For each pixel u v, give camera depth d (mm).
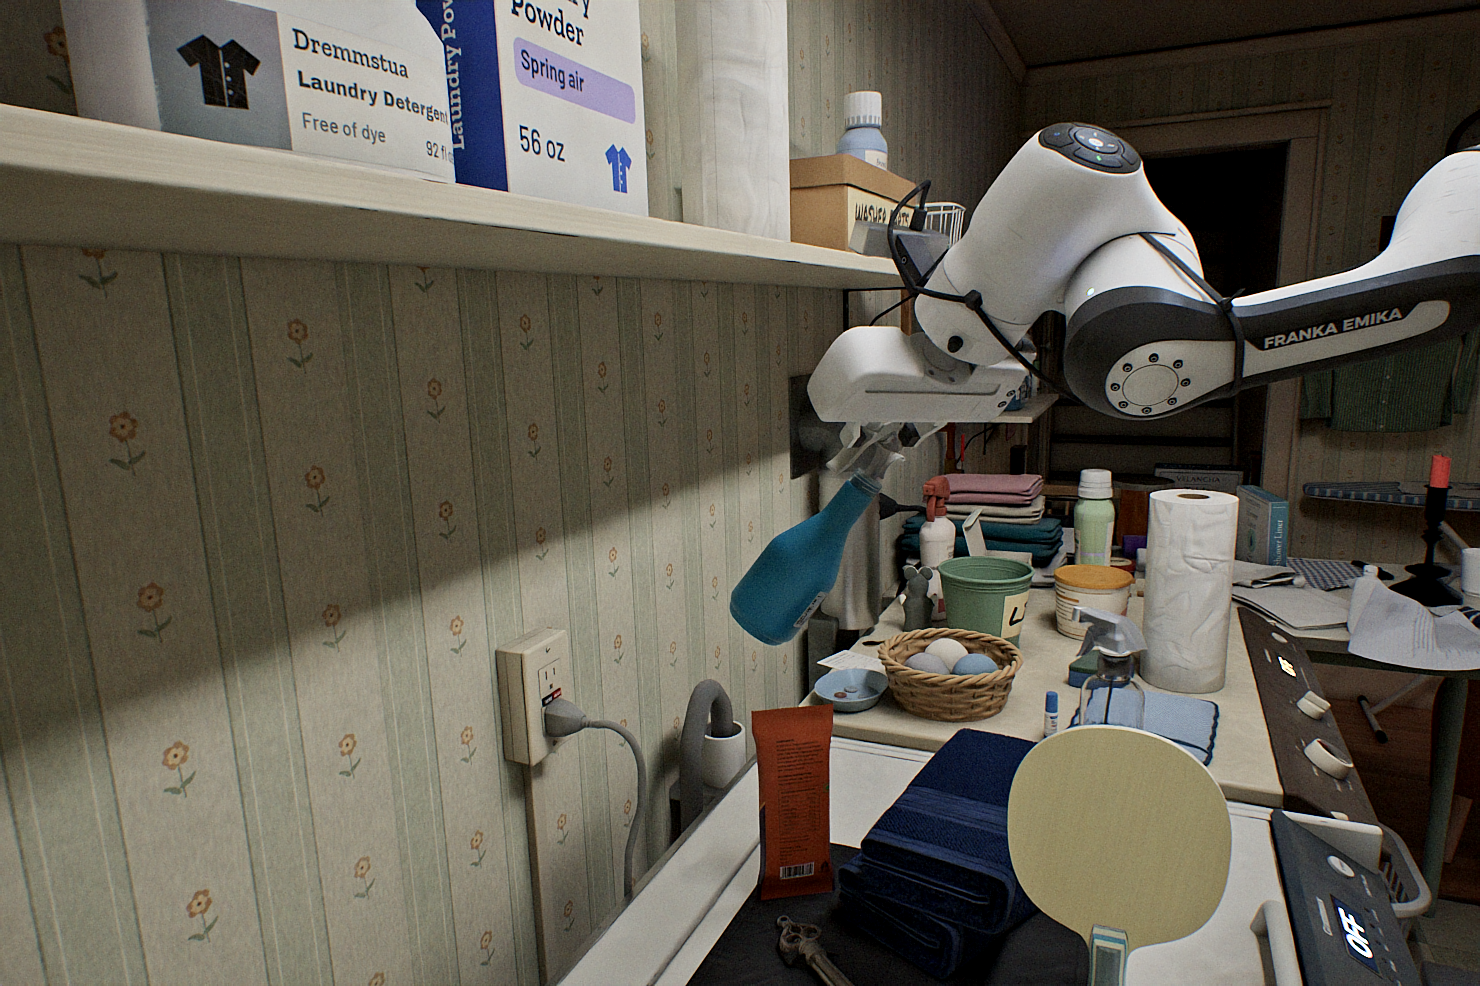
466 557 820
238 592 615
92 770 535
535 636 894
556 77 644
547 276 906
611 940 844
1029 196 638
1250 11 3020
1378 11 3061
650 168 1076
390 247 565
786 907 875
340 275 678
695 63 933
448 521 796
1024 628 1633
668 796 1202
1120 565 2155
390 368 727
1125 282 627
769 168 951
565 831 987
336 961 709
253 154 343
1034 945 813
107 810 544
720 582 1315
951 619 1524
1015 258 663
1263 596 1943
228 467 604
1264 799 1073
